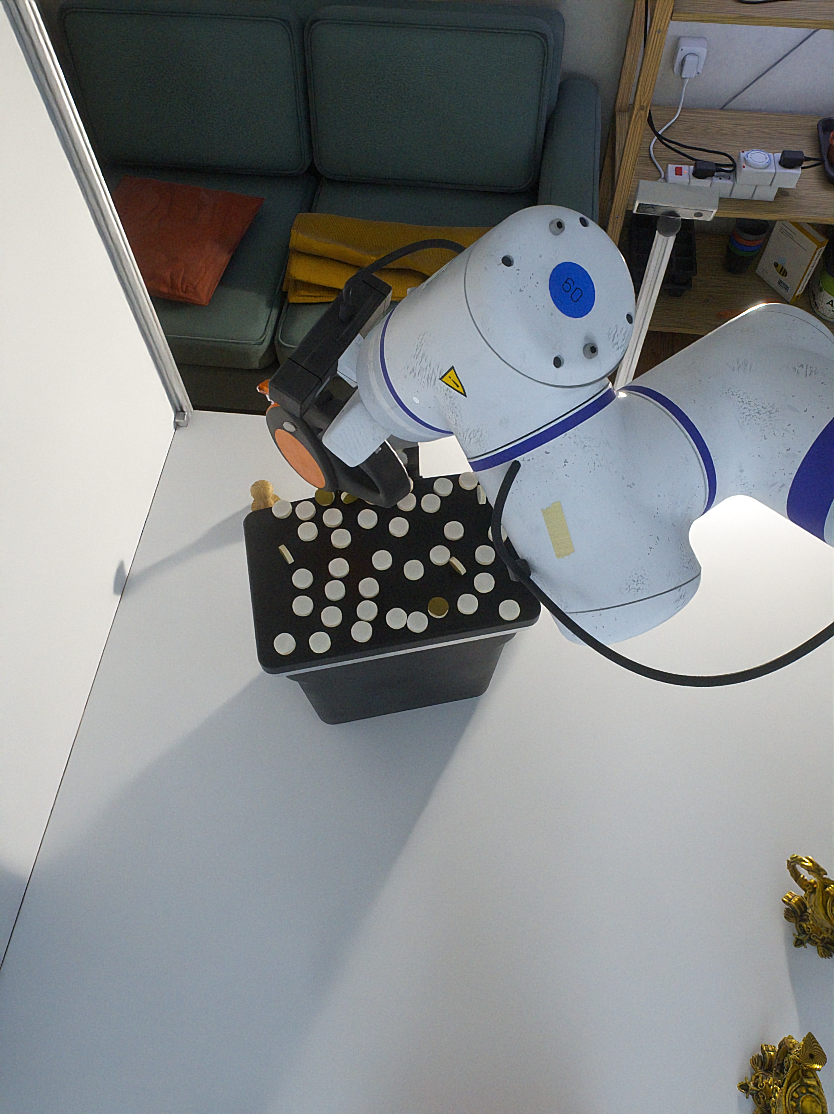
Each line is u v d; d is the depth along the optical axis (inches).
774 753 44.40
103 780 44.04
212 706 46.01
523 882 41.32
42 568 40.19
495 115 77.11
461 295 17.40
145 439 50.92
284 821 42.89
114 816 43.10
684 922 40.34
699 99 85.13
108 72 78.25
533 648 47.54
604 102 86.58
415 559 36.48
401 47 74.08
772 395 20.01
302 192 85.44
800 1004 38.56
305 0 78.39
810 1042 33.36
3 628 37.30
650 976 39.20
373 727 45.32
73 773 44.24
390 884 41.33
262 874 41.62
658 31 64.44
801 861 37.09
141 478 50.85
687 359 21.09
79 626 44.53
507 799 43.34
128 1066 37.61
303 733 45.20
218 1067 37.55
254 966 39.57
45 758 42.16
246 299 76.94
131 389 48.30
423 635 34.89
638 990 38.91
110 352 45.25
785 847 42.02
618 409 19.47
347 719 44.80
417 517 37.44
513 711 45.70
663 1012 38.46
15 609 38.14
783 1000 38.65
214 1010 38.68
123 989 39.14
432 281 19.21
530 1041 37.94
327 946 39.97
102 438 45.22
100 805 43.39
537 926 40.32
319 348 24.22
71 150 39.07
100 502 45.67
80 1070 37.55
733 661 47.03
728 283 93.59
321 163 83.62
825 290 88.38
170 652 47.64
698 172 76.76
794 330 21.16
